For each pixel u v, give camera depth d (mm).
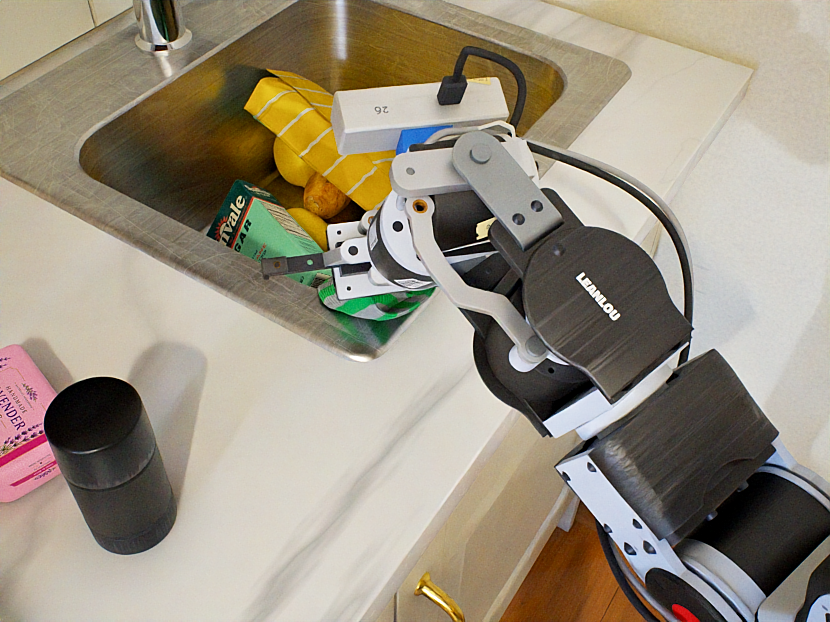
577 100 801
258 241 795
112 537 477
